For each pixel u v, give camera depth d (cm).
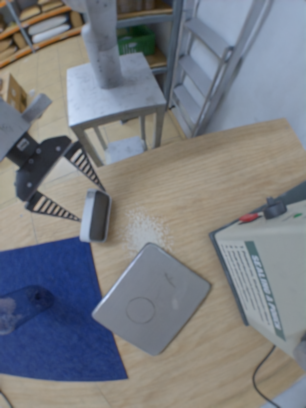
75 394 24.6
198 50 68.0
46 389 24.3
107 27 28.5
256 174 37.2
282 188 36.7
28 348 26.5
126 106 46.3
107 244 33.0
